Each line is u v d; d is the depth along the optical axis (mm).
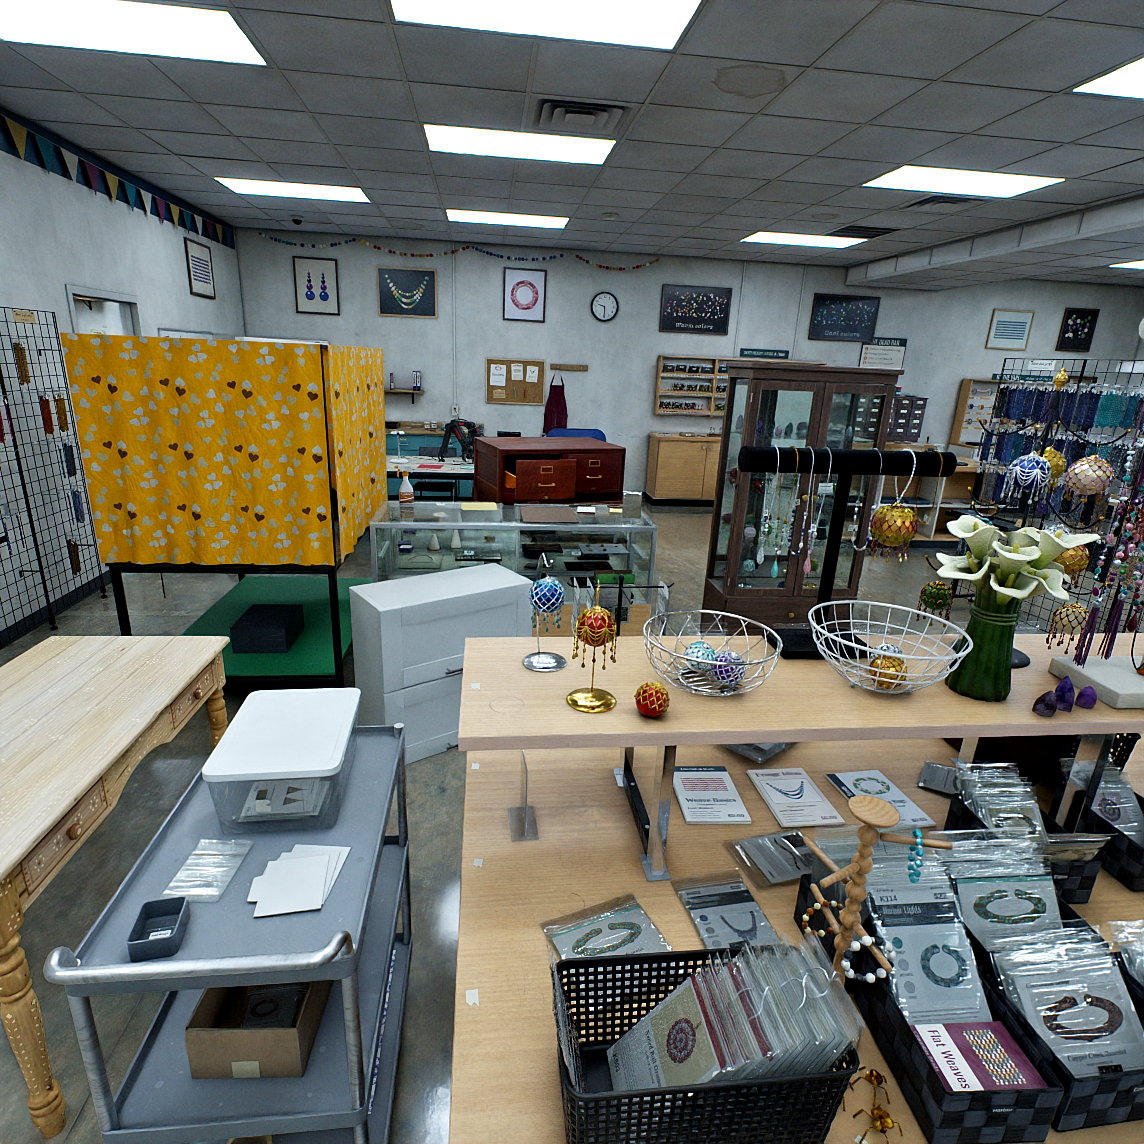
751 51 2854
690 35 2733
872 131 3733
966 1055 856
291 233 7724
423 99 3561
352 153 4590
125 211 5325
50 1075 1532
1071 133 3626
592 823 1374
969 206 5269
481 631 3092
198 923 1144
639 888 1209
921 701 1246
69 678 2087
